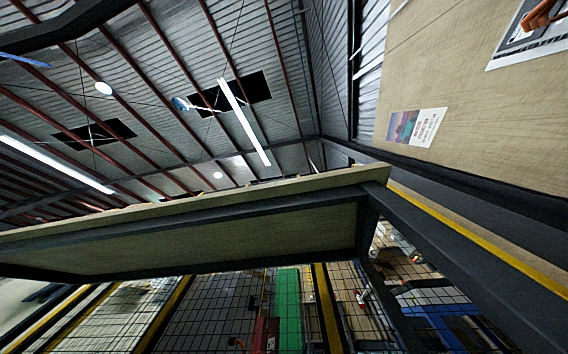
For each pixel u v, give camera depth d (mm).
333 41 2043
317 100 3921
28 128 4495
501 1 549
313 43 2883
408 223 198
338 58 2059
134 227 392
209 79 3838
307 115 4407
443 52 777
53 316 825
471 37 657
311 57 3295
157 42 3362
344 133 2804
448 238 166
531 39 470
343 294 3388
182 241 562
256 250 659
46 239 456
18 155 5208
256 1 2825
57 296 793
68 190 6460
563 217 571
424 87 935
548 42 450
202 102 4287
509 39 512
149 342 608
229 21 3039
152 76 3879
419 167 1186
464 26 667
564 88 483
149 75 3849
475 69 677
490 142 707
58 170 5634
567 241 462
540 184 598
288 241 592
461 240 161
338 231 536
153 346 600
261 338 1818
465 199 727
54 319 814
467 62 697
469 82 713
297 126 4692
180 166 5563
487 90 661
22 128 4492
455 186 893
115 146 5209
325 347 484
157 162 5840
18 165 5416
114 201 7344
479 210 681
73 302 889
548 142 547
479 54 649
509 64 574
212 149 5563
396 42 1026
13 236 491
